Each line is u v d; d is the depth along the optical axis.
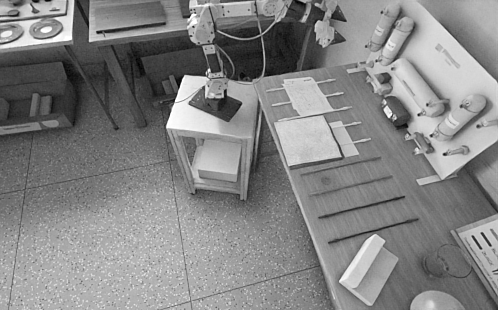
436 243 0.901
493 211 0.965
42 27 1.399
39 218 1.682
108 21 1.451
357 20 1.506
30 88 2.069
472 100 0.790
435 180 1.015
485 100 0.788
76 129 2.021
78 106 2.129
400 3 1.031
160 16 1.487
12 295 1.470
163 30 1.454
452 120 0.857
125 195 1.775
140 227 1.674
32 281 1.507
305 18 0.895
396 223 0.926
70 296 1.476
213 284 1.528
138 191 1.792
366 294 0.790
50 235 1.633
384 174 1.025
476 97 0.793
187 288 1.514
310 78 1.265
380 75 1.157
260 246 1.641
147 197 1.773
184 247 1.623
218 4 0.846
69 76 2.255
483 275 0.834
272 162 1.934
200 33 0.912
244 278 1.549
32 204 1.725
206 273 1.556
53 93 2.147
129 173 1.855
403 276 0.847
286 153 1.047
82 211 1.713
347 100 1.206
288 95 1.208
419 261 0.871
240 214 1.736
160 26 1.470
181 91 1.296
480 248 0.852
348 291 0.820
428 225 0.931
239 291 1.515
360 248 0.881
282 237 1.672
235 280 1.542
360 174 1.022
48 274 1.527
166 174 1.860
